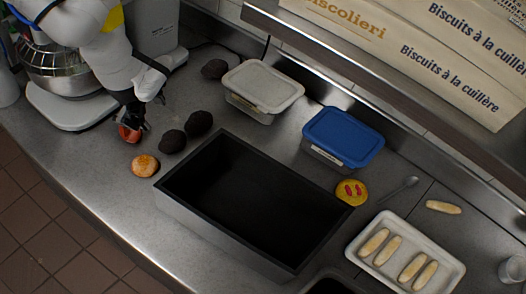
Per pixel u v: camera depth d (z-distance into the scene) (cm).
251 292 79.7
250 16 49.6
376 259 85.5
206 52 111.6
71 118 91.0
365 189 94.0
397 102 45.6
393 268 86.0
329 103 105.1
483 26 34.1
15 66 74.4
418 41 40.6
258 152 81.1
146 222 84.5
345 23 44.9
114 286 157.3
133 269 162.8
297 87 98.1
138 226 83.8
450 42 38.3
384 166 100.0
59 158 89.0
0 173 174.5
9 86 89.4
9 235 159.8
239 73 98.4
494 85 38.3
